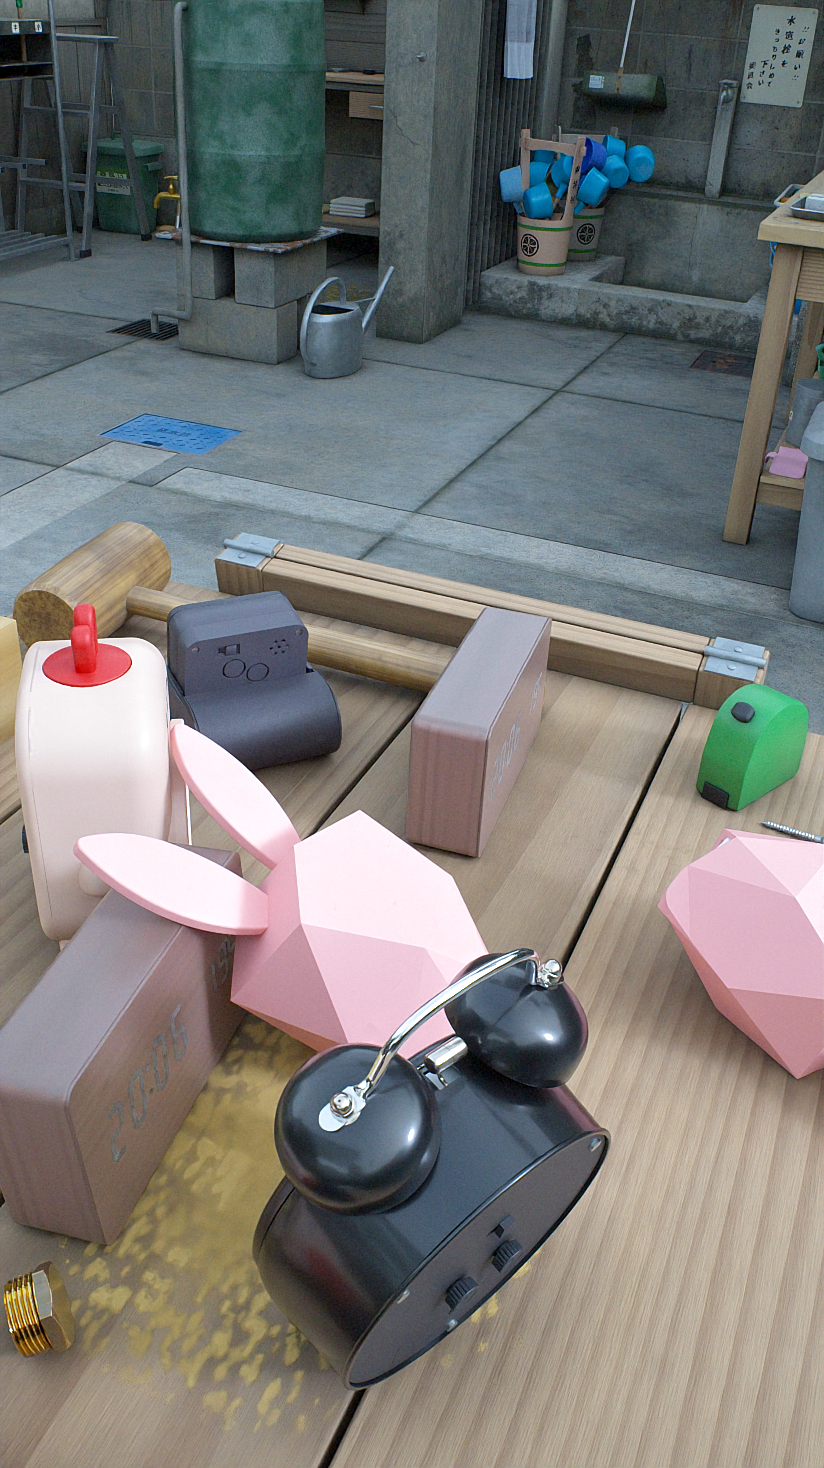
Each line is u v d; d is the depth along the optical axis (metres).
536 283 4.854
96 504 3.031
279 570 0.884
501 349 4.489
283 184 3.895
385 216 4.318
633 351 4.568
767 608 2.714
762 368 2.797
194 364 4.127
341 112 5.682
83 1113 0.409
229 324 4.157
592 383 4.169
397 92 4.094
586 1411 0.401
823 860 0.535
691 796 0.714
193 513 3.011
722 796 0.701
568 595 2.717
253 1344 0.415
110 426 3.540
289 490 3.174
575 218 5.149
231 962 0.520
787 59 4.880
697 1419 0.400
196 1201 0.464
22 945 0.579
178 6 3.624
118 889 0.461
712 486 3.363
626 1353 0.420
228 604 0.712
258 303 4.072
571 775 0.727
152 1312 0.424
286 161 3.858
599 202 4.853
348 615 0.880
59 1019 0.428
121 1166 0.440
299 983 0.473
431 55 3.995
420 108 4.091
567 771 0.730
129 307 4.769
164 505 3.046
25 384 3.852
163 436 3.493
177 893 0.471
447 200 4.379
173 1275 0.436
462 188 4.482
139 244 5.853
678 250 5.298
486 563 2.842
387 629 0.873
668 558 2.922
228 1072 0.519
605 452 3.559
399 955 0.472
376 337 4.547
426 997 0.480
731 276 5.260
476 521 3.057
